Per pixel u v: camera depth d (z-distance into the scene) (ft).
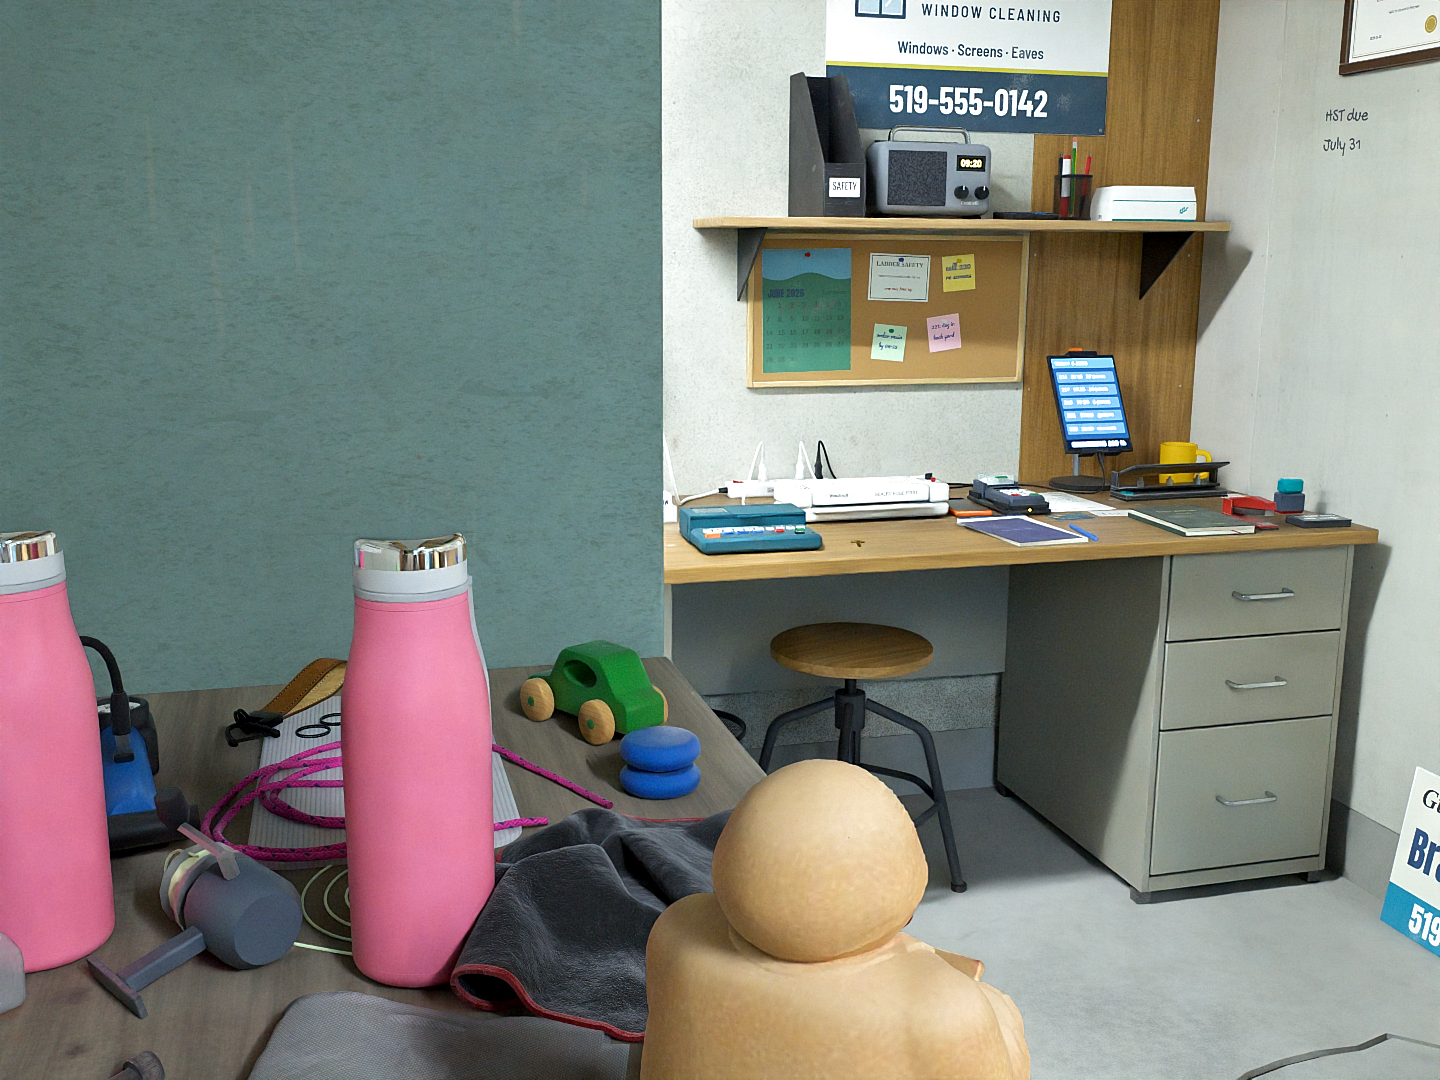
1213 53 10.513
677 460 10.009
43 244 3.540
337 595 3.899
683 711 3.648
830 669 8.695
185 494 3.743
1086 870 9.680
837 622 9.658
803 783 1.385
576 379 3.962
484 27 3.720
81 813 2.310
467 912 2.264
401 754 2.170
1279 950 8.580
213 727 3.507
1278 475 10.055
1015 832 10.309
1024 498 9.314
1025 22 10.064
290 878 2.667
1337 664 9.189
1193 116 10.567
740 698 10.486
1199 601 8.799
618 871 2.531
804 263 9.936
